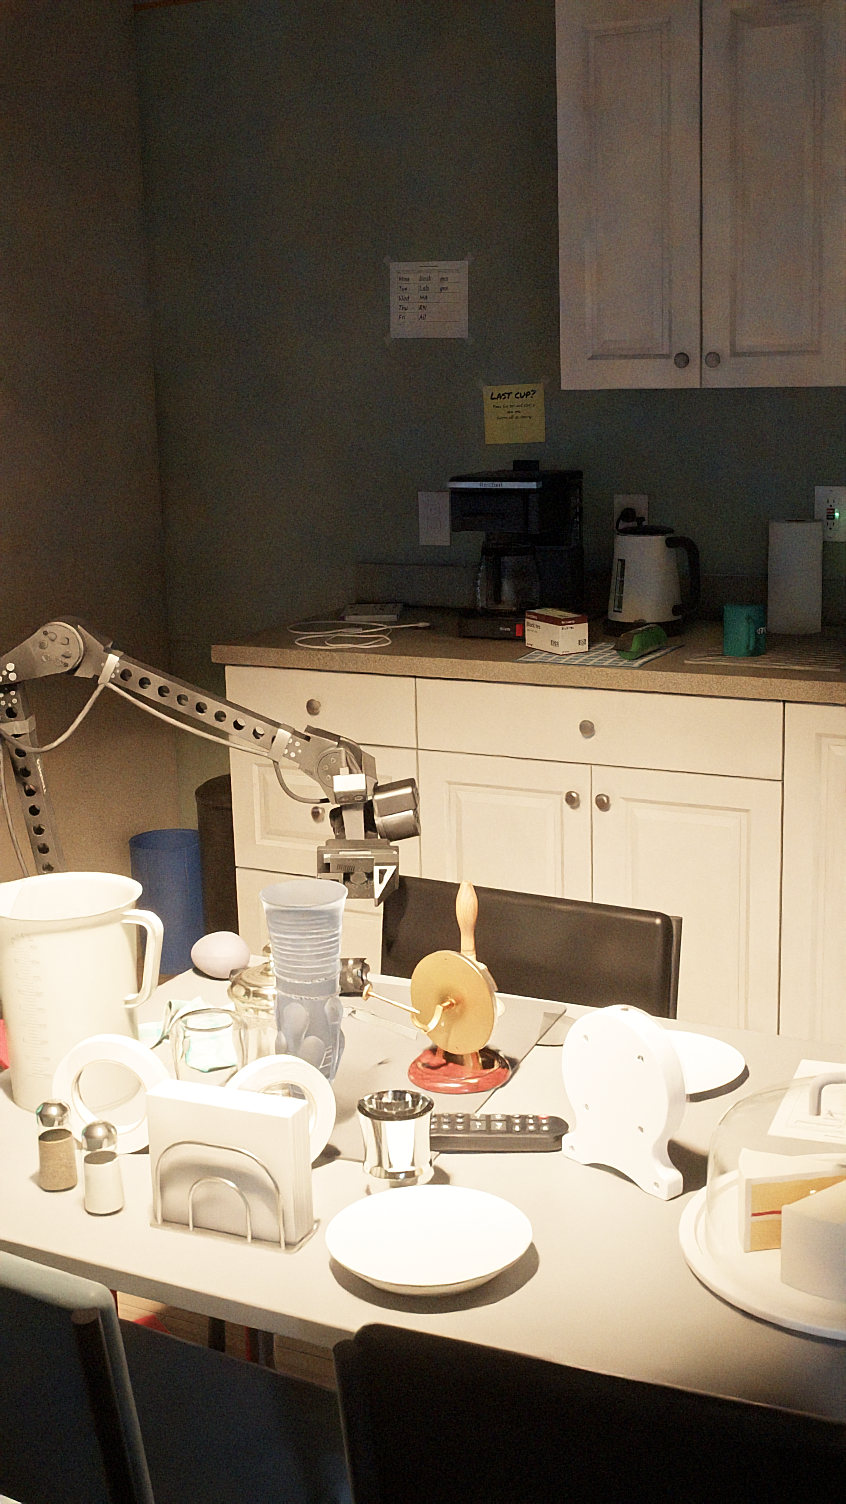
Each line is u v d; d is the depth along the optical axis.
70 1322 1.341
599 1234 1.586
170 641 4.618
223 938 2.246
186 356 4.415
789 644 3.538
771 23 3.290
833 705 3.209
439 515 4.175
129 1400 1.372
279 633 3.903
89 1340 1.319
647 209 3.472
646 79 3.419
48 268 4.082
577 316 3.584
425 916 2.342
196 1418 1.781
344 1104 1.869
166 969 4.466
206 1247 1.583
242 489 4.419
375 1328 1.276
